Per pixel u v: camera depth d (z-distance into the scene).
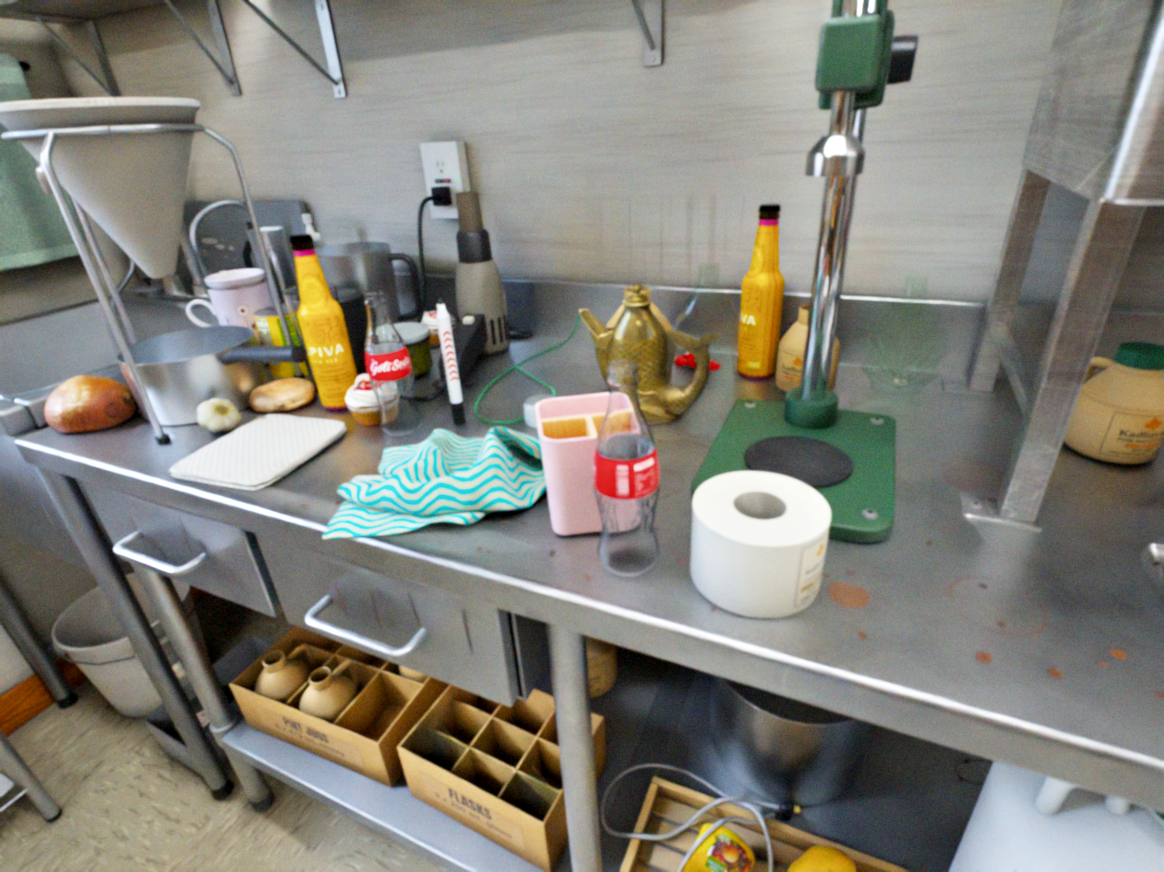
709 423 0.734
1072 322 0.448
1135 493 0.558
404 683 1.075
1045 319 0.751
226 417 0.775
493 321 0.971
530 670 0.614
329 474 0.674
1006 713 0.365
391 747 0.964
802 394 0.675
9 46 1.243
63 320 1.337
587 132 0.909
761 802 0.914
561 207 0.978
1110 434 0.593
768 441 0.646
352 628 0.665
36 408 0.852
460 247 0.932
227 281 0.926
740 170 0.843
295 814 1.207
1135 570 0.468
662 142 0.870
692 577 0.484
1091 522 0.524
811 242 0.845
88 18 1.216
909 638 0.421
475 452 0.697
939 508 0.554
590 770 0.668
